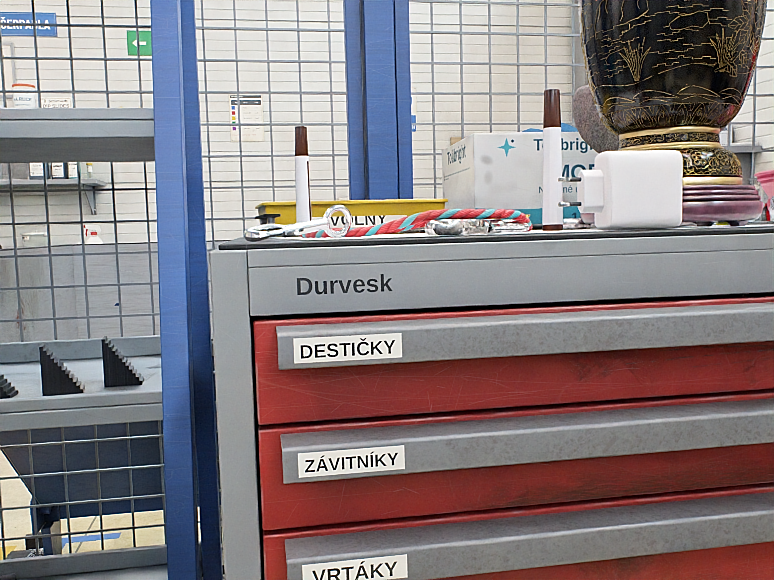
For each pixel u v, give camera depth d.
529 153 0.989
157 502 1.996
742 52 0.647
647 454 0.561
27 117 0.835
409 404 0.525
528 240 0.537
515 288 0.532
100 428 1.625
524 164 0.989
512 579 0.551
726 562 0.582
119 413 0.822
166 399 0.796
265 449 0.510
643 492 0.563
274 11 4.682
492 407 0.537
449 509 0.537
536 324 0.501
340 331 0.479
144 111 0.856
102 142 0.894
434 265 0.520
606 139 0.887
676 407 0.555
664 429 0.524
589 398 0.549
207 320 1.153
